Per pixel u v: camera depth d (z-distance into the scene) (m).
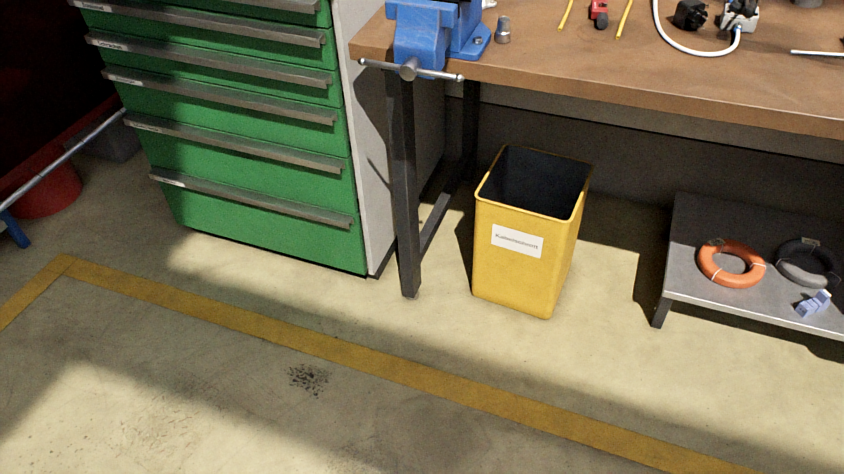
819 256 1.703
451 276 1.956
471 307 1.864
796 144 1.823
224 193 1.780
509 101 2.083
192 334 1.830
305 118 1.445
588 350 1.739
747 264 1.706
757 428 1.558
